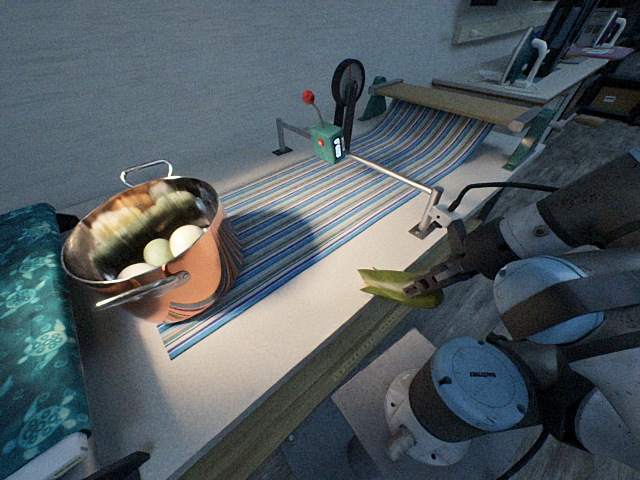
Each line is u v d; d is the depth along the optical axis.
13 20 0.496
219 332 0.432
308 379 0.703
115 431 0.335
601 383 0.156
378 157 0.883
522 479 0.906
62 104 0.599
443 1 1.254
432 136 0.924
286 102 0.983
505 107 0.842
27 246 0.456
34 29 0.518
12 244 0.461
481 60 1.835
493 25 1.610
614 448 0.223
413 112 0.996
